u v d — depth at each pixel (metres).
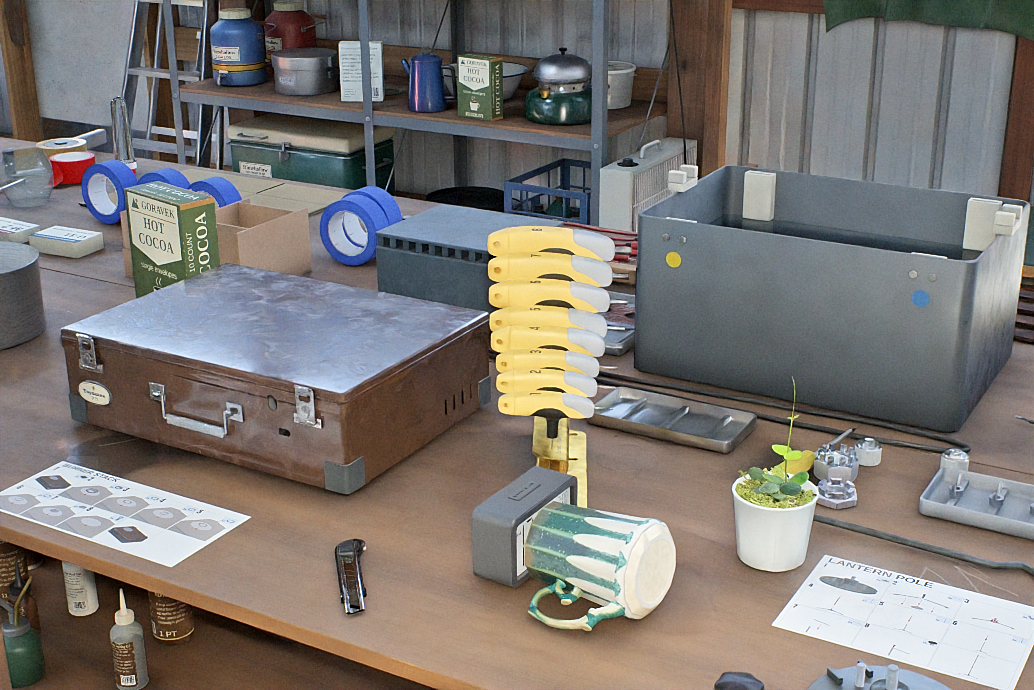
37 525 1.596
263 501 1.647
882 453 1.755
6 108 6.829
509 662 1.335
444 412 1.798
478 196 5.153
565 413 1.541
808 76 4.873
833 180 2.115
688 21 4.740
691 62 4.781
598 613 1.367
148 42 6.019
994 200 2.001
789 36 4.843
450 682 1.314
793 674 1.313
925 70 4.651
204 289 1.946
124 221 2.408
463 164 5.546
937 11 3.896
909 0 3.954
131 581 1.507
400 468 1.726
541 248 1.691
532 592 1.453
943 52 4.611
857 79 4.774
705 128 4.849
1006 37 4.491
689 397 1.925
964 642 1.359
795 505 1.461
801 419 1.853
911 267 1.759
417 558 1.520
